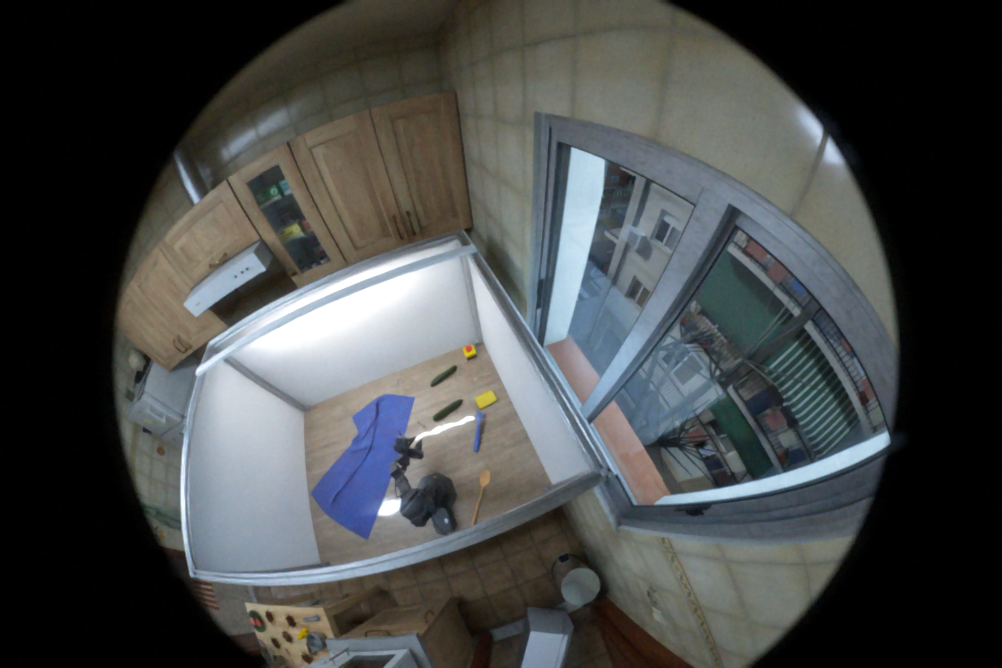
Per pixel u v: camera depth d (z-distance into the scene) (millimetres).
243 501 604
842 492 112
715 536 337
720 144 151
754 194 157
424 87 801
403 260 919
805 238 123
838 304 121
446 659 717
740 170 148
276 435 988
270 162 582
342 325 1020
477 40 384
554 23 192
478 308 1251
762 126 96
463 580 1453
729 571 273
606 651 1046
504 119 517
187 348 844
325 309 914
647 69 157
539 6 173
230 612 771
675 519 511
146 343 588
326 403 1348
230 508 521
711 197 214
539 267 765
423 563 1518
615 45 160
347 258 1127
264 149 655
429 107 721
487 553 1571
